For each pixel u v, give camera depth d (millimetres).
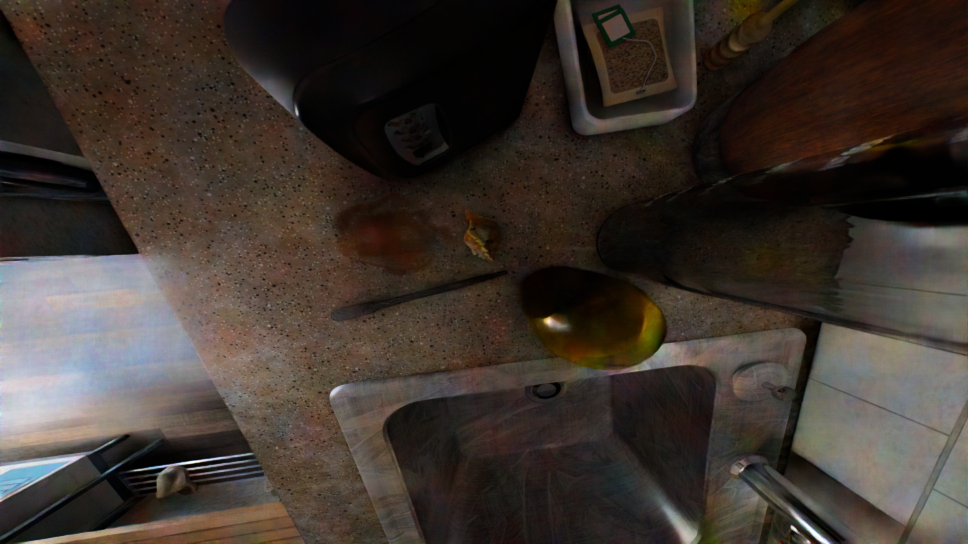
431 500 281
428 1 63
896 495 196
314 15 60
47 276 939
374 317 181
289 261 164
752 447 257
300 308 173
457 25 67
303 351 182
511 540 322
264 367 182
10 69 430
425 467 279
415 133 107
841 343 212
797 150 115
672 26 141
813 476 249
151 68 131
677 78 148
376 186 157
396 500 227
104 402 1092
